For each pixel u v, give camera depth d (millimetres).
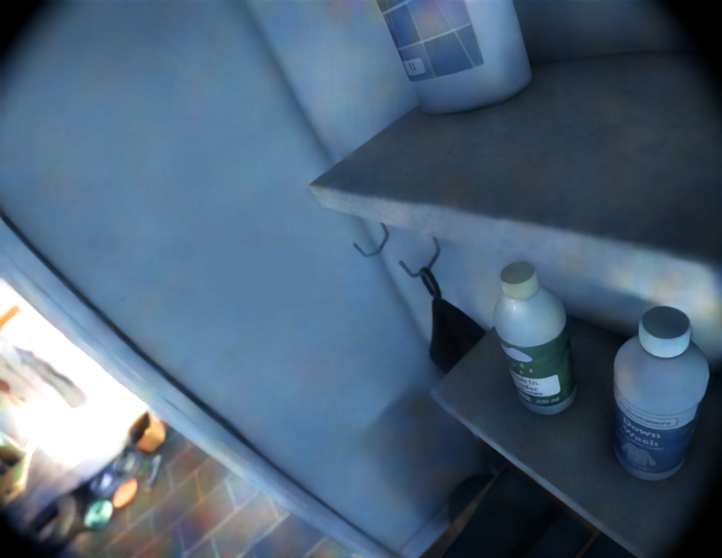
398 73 432
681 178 118
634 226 114
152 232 630
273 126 683
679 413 224
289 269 784
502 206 158
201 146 631
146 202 611
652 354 227
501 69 237
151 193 611
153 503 2348
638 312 376
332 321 881
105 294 617
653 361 228
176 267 668
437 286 617
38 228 536
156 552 2023
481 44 229
